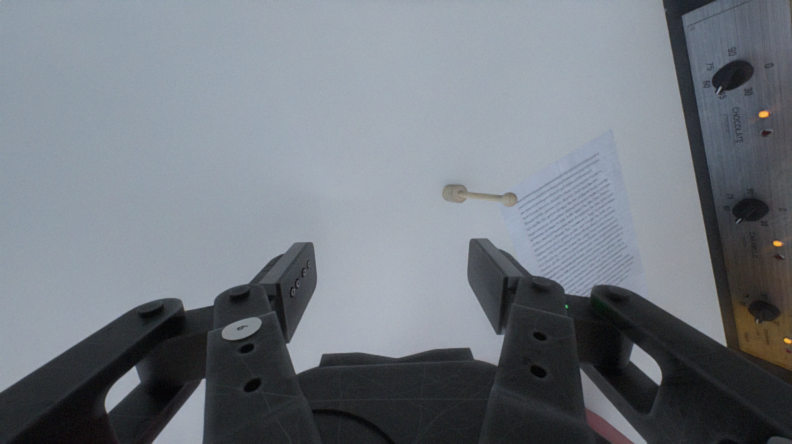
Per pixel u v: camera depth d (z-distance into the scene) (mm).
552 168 365
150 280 245
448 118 310
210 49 234
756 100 447
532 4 321
